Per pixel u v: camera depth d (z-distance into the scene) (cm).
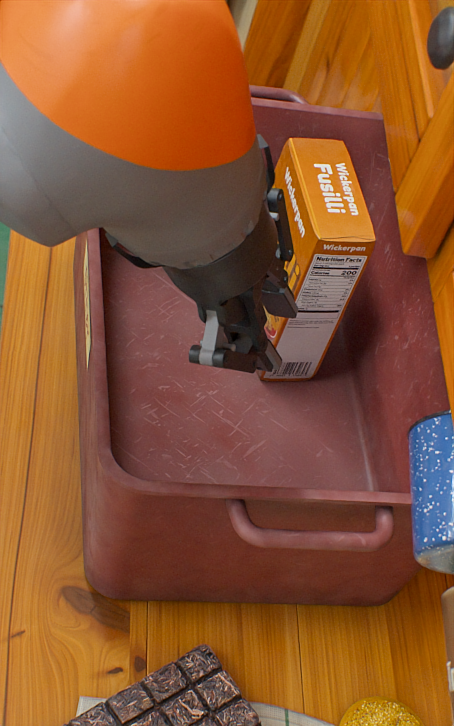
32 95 65.8
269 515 96.6
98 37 63.7
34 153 66.8
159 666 104.3
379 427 120.1
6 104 66.7
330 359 127.5
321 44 235.8
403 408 115.9
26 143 66.7
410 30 80.3
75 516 110.7
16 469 112.2
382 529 94.7
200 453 117.1
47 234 70.1
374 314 124.0
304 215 112.0
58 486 112.1
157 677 102.6
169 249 76.4
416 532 80.1
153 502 93.5
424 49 78.6
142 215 70.9
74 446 114.9
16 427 114.7
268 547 92.5
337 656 108.6
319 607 110.9
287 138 121.7
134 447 115.9
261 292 88.4
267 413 121.6
